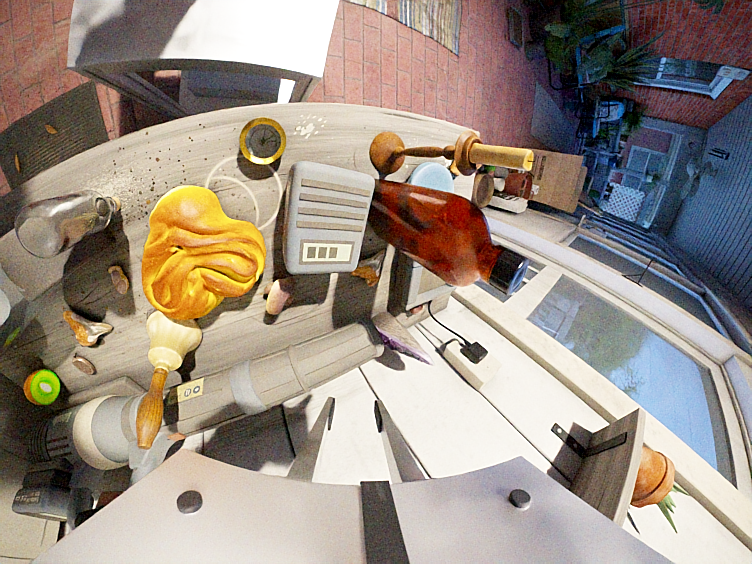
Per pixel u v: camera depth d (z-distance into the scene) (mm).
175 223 117
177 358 154
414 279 319
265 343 280
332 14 180
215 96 389
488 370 333
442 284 413
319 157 198
